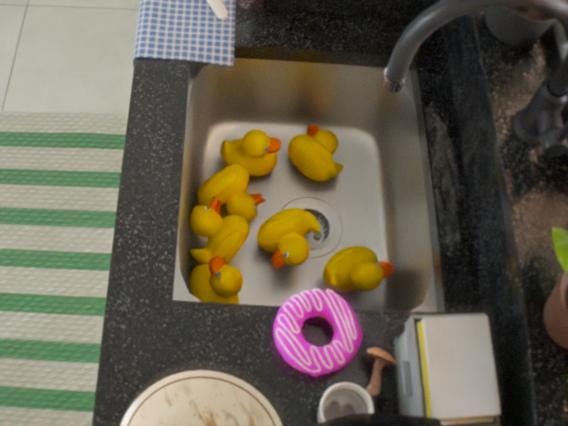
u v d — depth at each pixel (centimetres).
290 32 111.1
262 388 83.4
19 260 188.6
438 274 91.6
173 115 103.3
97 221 194.4
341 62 111.2
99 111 213.2
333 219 114.8
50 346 176.7
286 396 82.8
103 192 198.9
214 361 85.2
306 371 82.1
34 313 181.2
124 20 231.2
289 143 117.3
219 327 87.3
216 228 107.9
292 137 122.4
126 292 89.8
